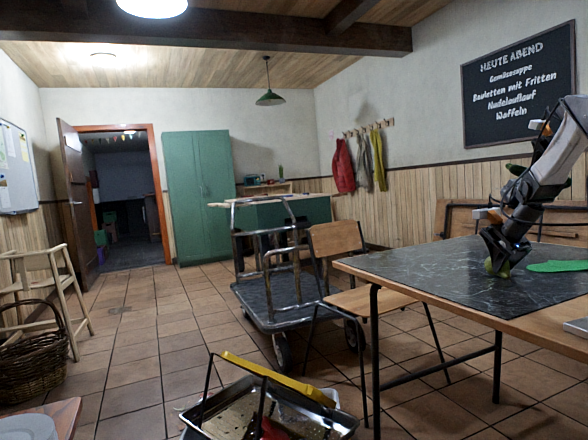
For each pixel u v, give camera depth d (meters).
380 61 4.474
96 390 2.036
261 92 5.868
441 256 1.305
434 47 3.658
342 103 5.419
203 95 5.528
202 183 5.177
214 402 1.490
